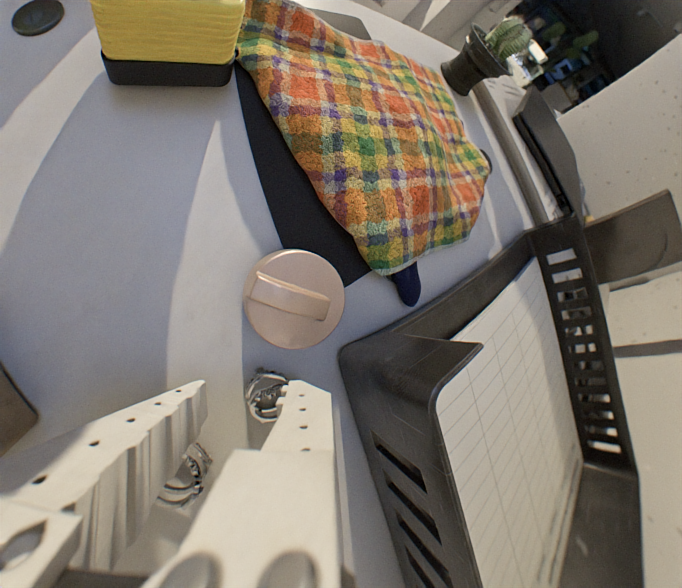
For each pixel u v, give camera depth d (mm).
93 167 61
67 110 60
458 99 288
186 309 59
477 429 66
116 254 53
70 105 62
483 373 94
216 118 110
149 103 90
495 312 129
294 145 116
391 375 52
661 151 342
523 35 230
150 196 73
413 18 1163
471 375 90
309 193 118
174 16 69
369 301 103
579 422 86
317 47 171
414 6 1163
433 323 108
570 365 127
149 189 74
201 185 90
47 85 56
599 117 492
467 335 107
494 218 204
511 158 287
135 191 70
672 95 328
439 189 151
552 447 65
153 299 53
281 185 111
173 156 88
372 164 126
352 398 61
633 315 232
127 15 57
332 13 221
